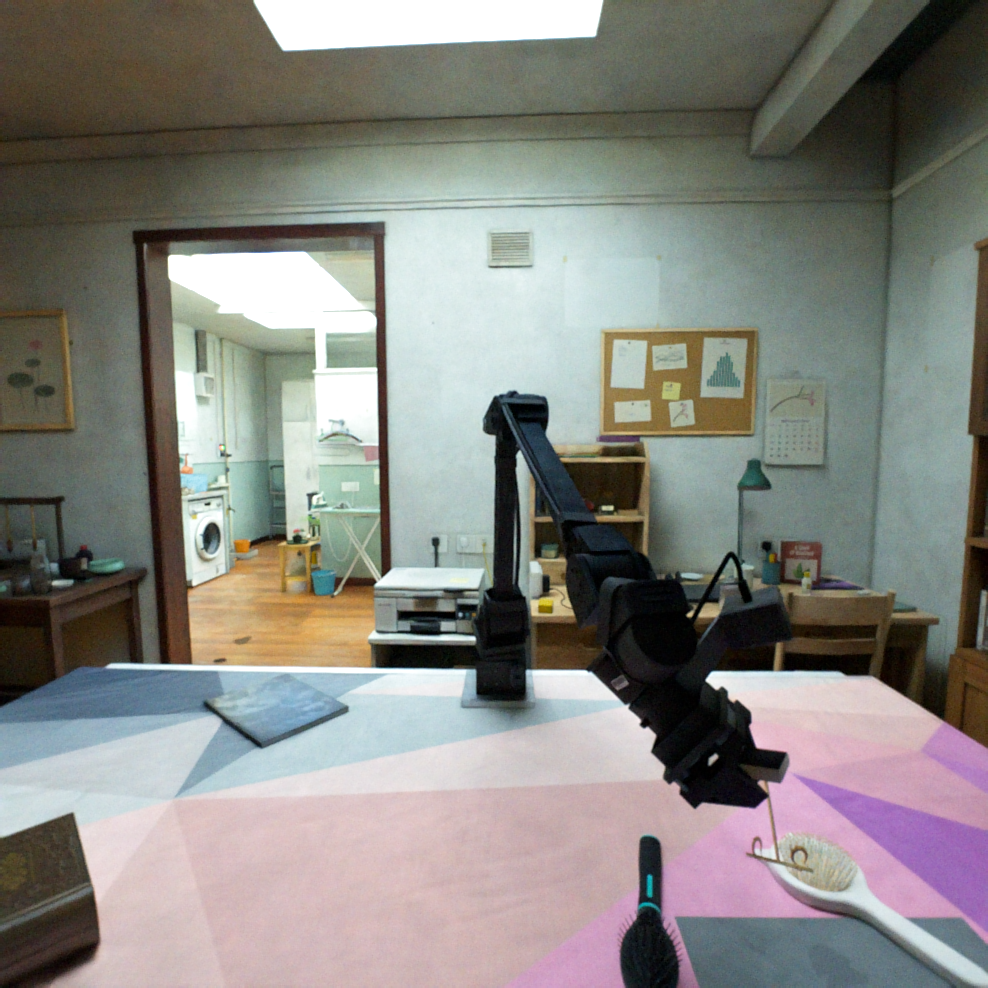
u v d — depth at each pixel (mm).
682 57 1917
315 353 7772
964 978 456
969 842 640
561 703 1021
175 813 707
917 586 2149
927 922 531
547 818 699
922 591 2121
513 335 2412
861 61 1706
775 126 2070
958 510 1944
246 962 497
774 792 746
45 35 1768
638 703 473
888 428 2322
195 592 5047
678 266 2350
